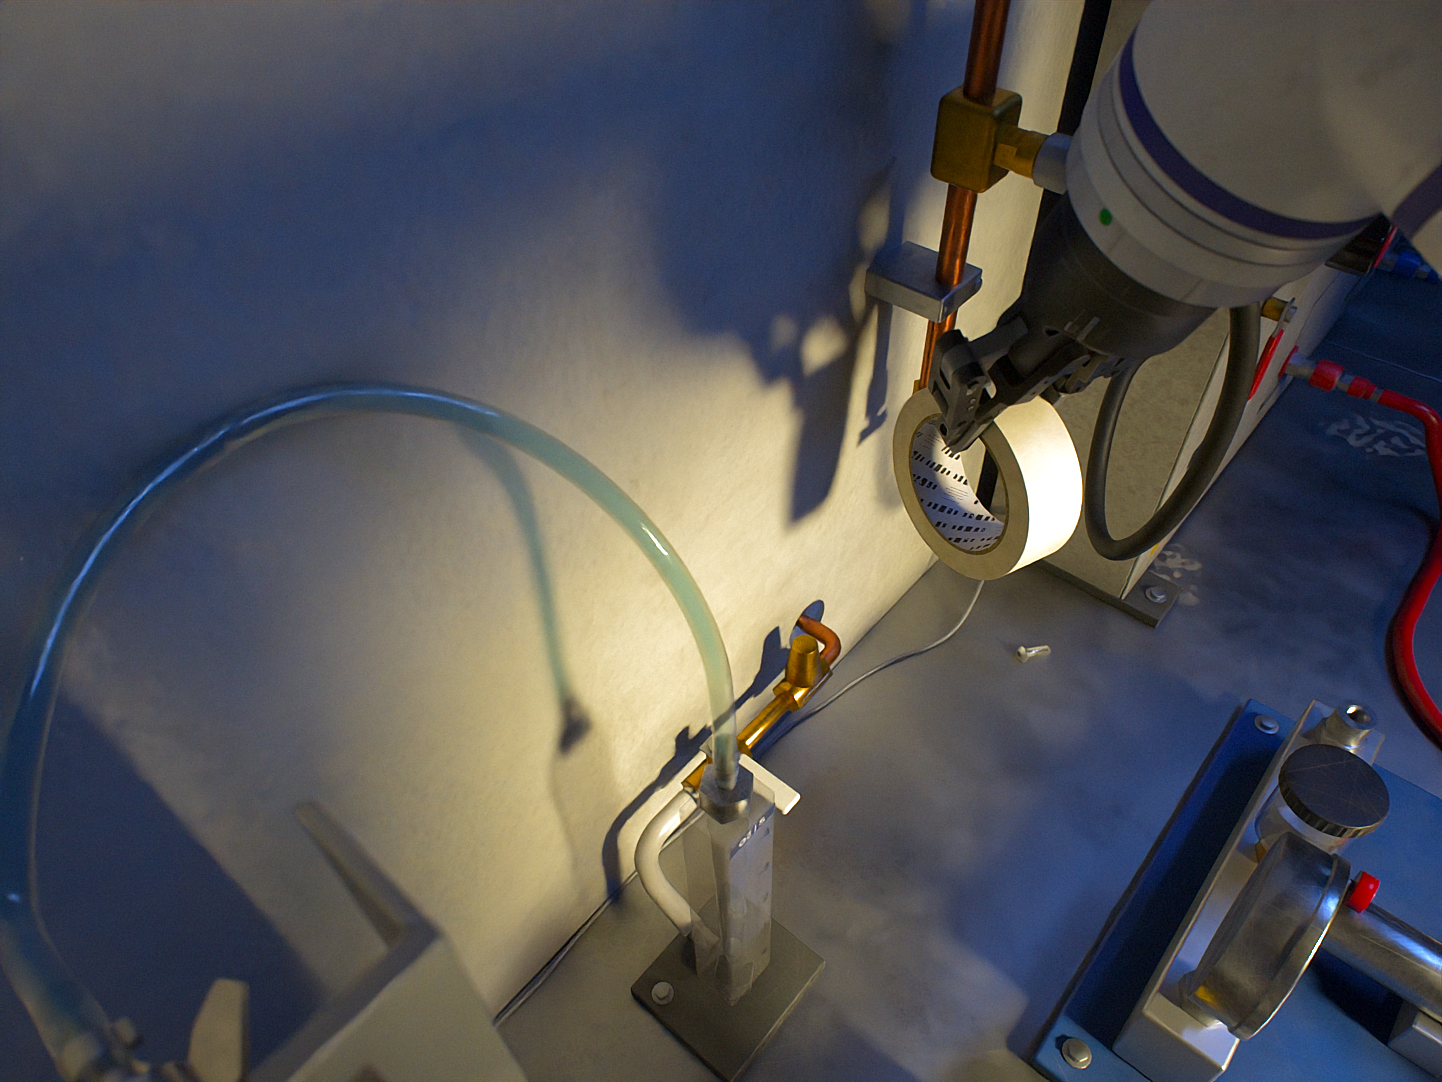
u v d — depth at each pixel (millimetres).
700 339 481
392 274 330
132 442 289
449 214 336
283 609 361
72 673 309
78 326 263
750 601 665
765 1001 655
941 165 510
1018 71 604
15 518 273
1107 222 340
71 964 363
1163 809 758
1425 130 243
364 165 304
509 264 367
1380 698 823
